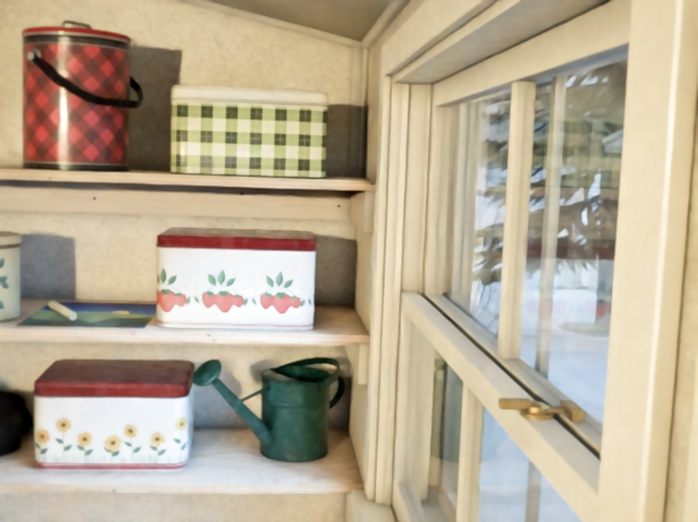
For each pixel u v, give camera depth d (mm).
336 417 2297
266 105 1829
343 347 2256
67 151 1798
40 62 1771
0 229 2168
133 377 1963
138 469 1930
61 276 2194
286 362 2269
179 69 2161
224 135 1826
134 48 2146
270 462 2025
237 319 1884
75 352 2219
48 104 1789
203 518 2298
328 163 2219
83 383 1899
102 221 2187
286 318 1891
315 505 2320
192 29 2153
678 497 475
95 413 1906
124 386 1905
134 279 2211
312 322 1918
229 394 1947
